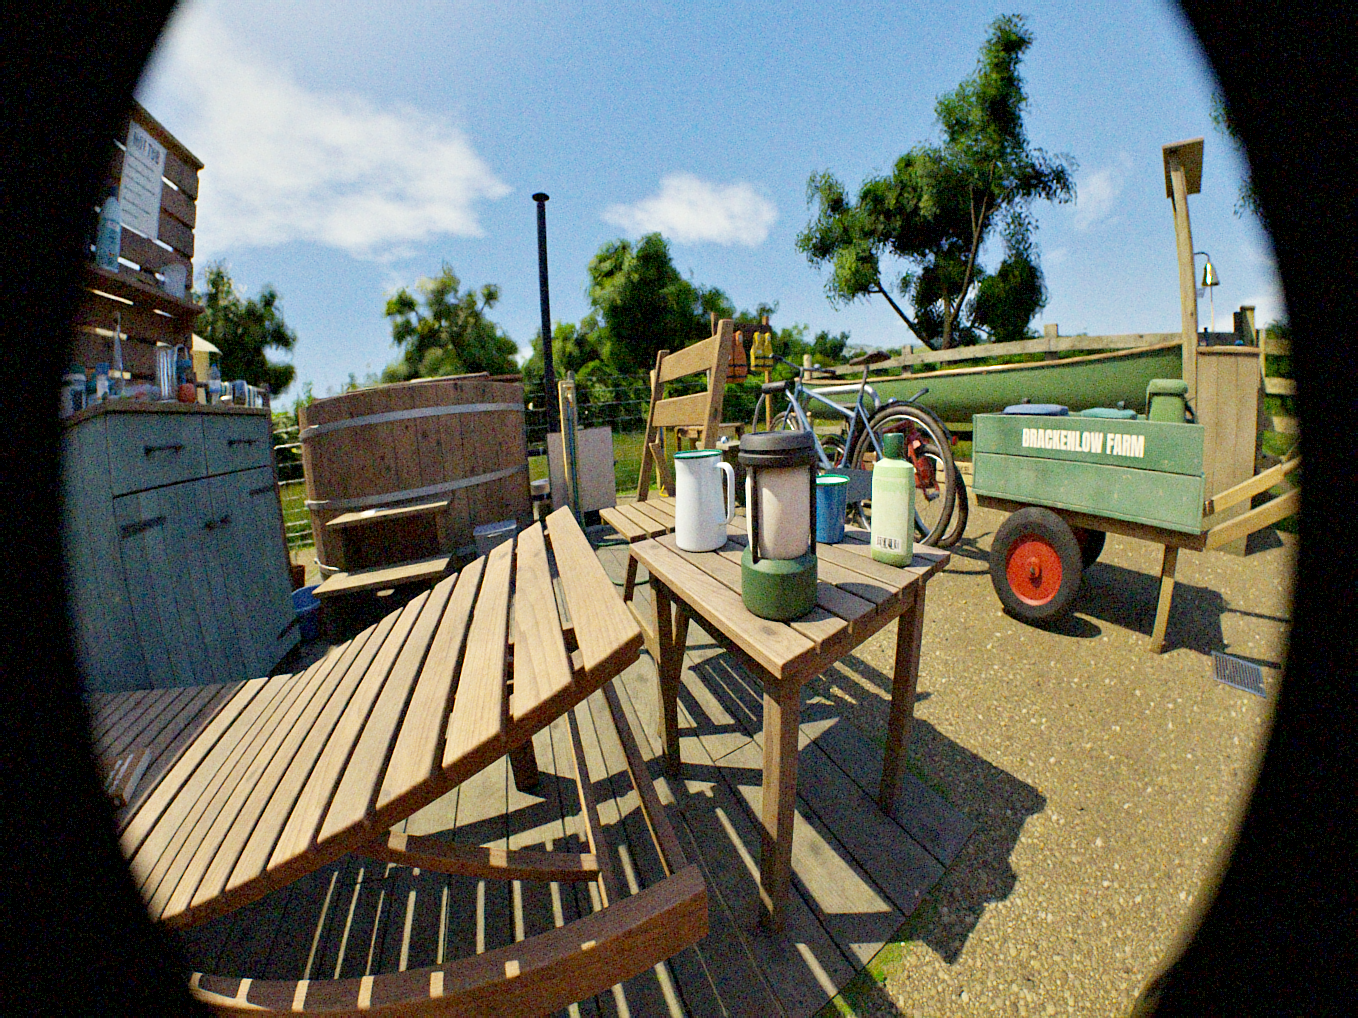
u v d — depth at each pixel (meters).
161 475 0.565
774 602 0.449
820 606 0.480
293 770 0.285
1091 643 0.906
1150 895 0.282
